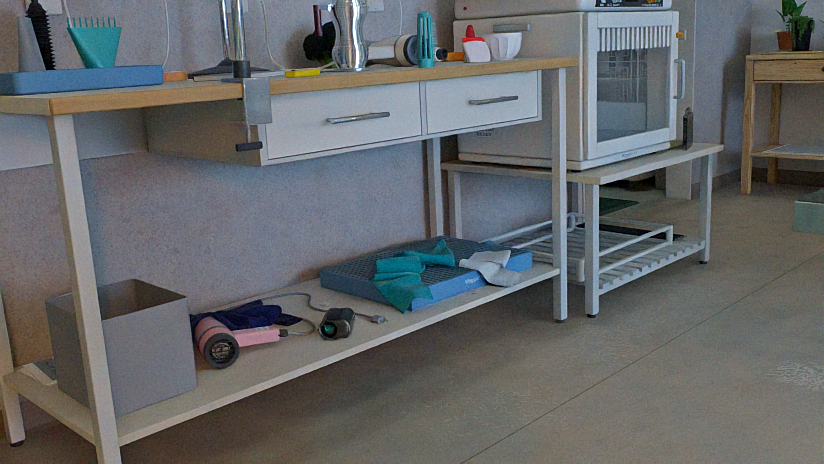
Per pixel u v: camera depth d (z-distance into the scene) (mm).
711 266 3033
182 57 2102
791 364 2121
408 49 2057
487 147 2685
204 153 1837
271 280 2393
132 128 1983
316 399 2048
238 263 2303
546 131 2508
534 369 2168
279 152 1718
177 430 1915
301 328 2039
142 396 1611
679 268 3027
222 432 1894
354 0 1884
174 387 1660
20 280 1882
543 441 1779
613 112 2923
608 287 2584
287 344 1933
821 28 4272
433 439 1812
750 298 2653
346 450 1781
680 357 2201
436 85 2032
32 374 1809
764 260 3077
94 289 1424
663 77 2763
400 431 1857
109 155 1950
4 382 1827
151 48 2039
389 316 2098
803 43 4062
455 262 2383
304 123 1755
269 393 2097
